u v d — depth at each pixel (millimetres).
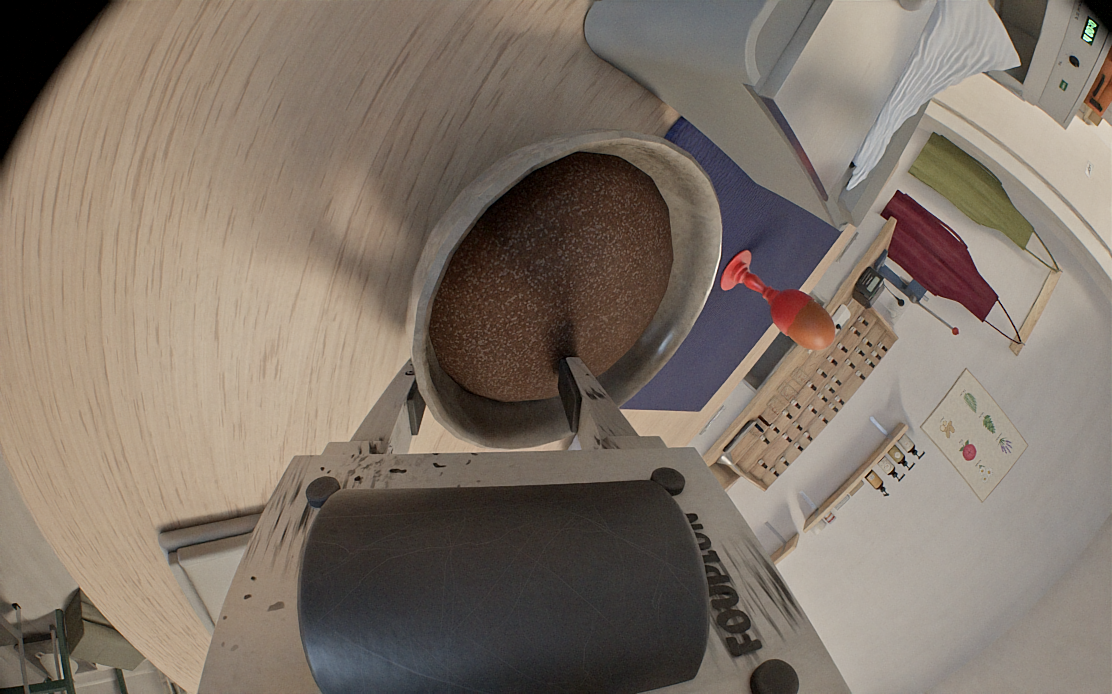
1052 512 1000
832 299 1237
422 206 97
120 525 63
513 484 60
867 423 1691
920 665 1493
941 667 1401
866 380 1669
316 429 128
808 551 1936
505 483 60
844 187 131
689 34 55
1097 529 751
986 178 944
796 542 1844
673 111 122
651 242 123
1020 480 1150
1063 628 701
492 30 61
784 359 1422
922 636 1505
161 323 54
